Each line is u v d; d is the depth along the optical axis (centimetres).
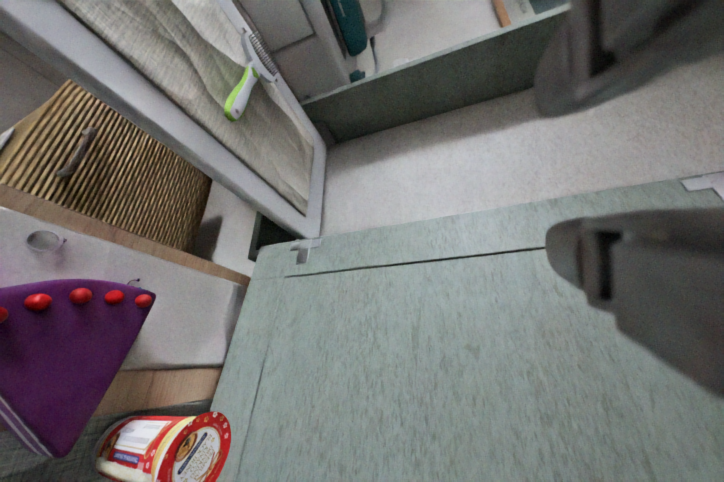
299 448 28.5
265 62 46.6
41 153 44.8
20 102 79.2
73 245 25.1
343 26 66.3
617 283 5.2
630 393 21.9
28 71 81.7
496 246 32.1
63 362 20.0
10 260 21.4
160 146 63.7
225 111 38.1
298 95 76.5
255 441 30.5
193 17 35.8
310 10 57.6
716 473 18.4
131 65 27.7
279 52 66.0
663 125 48.8
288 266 42.6
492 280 30.5
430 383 27.3
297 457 28.1
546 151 54.9
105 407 25.9
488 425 24.0
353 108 67.6
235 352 37.5
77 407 20.4
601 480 20.1
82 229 26.0
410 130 70.5
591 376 23.3
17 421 18.5
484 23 78.2
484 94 63.9
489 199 55.2
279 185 49.3
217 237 83.5
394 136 71.7
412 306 32.3
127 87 27.1
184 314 34.3
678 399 20.8
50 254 23.6
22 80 80.2
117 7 26.9
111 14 26.3
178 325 33.3
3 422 19.4
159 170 62.5
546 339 25.8
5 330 17.7
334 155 77.3
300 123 60.5
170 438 22.1
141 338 29.3
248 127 43.4
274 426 30.6
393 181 65.9
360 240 40.1
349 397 29.4
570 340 25.1
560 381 23.8
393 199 63.8
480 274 31.4
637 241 5.0
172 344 32.3
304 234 56.1
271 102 50.6
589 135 53.0
